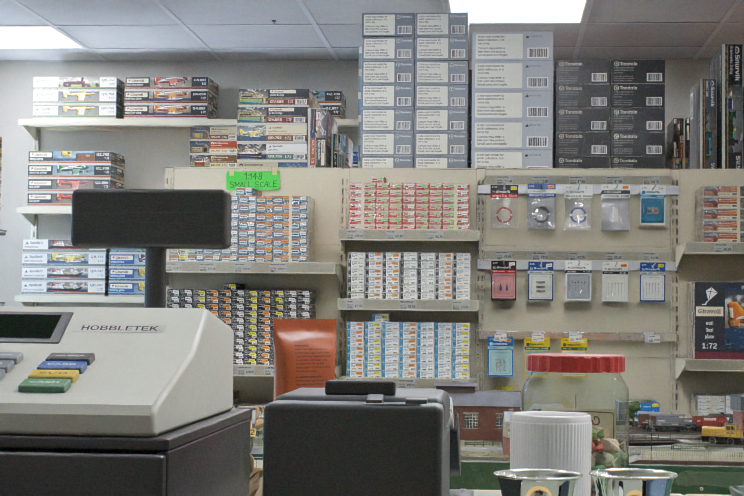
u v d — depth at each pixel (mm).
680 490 2825
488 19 6727
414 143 5756
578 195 5486
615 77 5706
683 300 5531
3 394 1269
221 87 7888
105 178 7607
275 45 7439
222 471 1462
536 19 6715
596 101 5709
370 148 5769
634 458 2922
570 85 5720
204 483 1373
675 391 5515
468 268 5400
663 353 5528
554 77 5894
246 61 7883
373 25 5790
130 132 7916
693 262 5534
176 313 1448
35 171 7636
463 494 1674
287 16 6711
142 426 1232
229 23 6887
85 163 7616
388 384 1291
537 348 5455
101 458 1210
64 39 7333
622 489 1262
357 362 5418
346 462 1227
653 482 1260
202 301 5480
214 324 1480
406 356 5403
